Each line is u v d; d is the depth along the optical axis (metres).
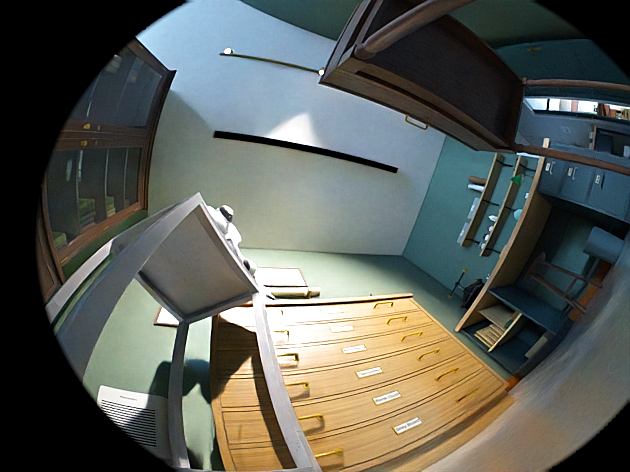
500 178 2.332
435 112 0.693
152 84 0.730
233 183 2.231
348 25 0.492
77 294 0.614
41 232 0.201
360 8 0.422
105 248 0.353
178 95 1.427
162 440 0.243
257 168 2.278
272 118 2.066
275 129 2.146
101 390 0.250
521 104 0.744
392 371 0.653
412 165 3.129
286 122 2.157
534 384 0.555
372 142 2.709
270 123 2.087
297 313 0.855
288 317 0.814
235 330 0.652
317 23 1.408
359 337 0.804
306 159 2.476
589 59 0.609
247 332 0.664
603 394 0.089
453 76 0.627
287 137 2.251
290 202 2.646
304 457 0.217
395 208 3.364
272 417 0.380
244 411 0.371
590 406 0.091
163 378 0.703
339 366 0.633
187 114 1.602
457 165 2.933
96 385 0.353
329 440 0.350
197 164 1.935
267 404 0.416
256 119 1.995
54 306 0.121
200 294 0.638
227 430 0.291
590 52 0.523
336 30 1.534
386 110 2.552
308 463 0.204
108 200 0.811
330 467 0.265
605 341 0.223
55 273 0.275
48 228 0.236
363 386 0.566
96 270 0.889
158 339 0.937
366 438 0.374
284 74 1.834
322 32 1.601
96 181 0.590
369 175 2.925
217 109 1.739
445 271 3.016
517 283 2.018
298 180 2.559
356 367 0.644
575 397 0.148
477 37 0.489
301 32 1.571
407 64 0.546
